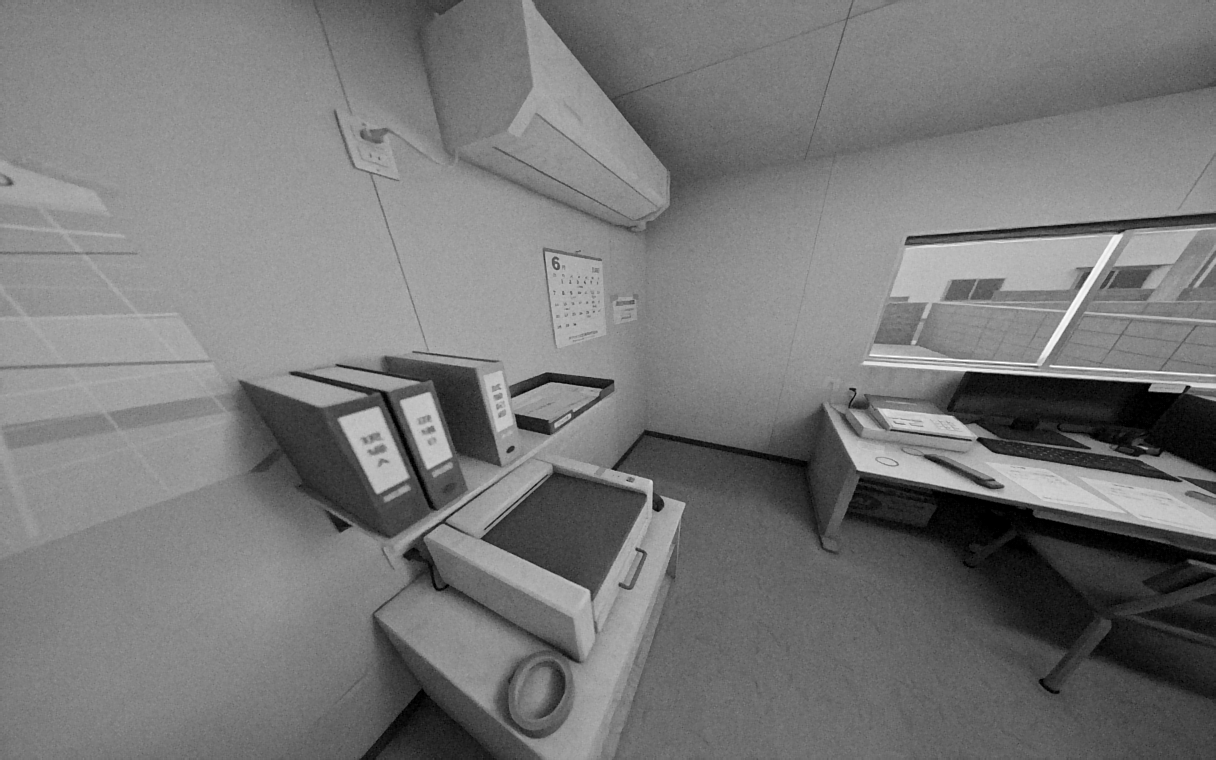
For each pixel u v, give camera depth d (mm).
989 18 595
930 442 1085
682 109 871
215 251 377
